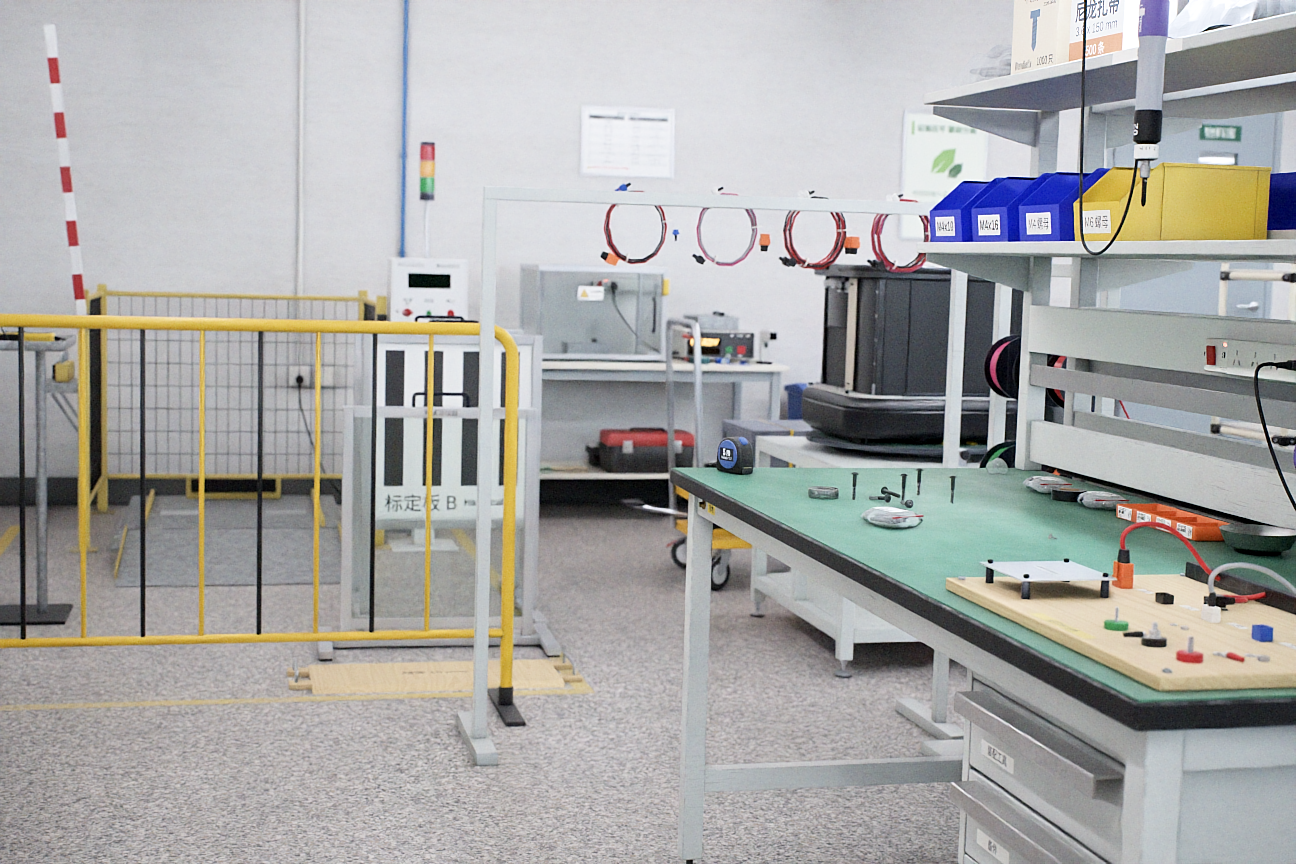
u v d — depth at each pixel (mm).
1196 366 2858
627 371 7738
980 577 2182
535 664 5054
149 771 3970
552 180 8288
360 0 8003
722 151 8460
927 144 8688
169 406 8000
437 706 4613
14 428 7858
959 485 3225
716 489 3070
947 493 3105
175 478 7831
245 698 4638
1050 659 1813
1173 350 2928
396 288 6908
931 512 2858
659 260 8446
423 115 8121
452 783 3945
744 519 2886
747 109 8466
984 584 2134
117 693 4651
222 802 3763
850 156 8609
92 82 7779
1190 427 9184
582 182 8322
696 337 6234
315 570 4455
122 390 7946
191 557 6478
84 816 3645
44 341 5291
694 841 3395
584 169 8313
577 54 8253
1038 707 1920
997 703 2060
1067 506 2979
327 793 3847
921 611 2146
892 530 2651
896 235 8705
